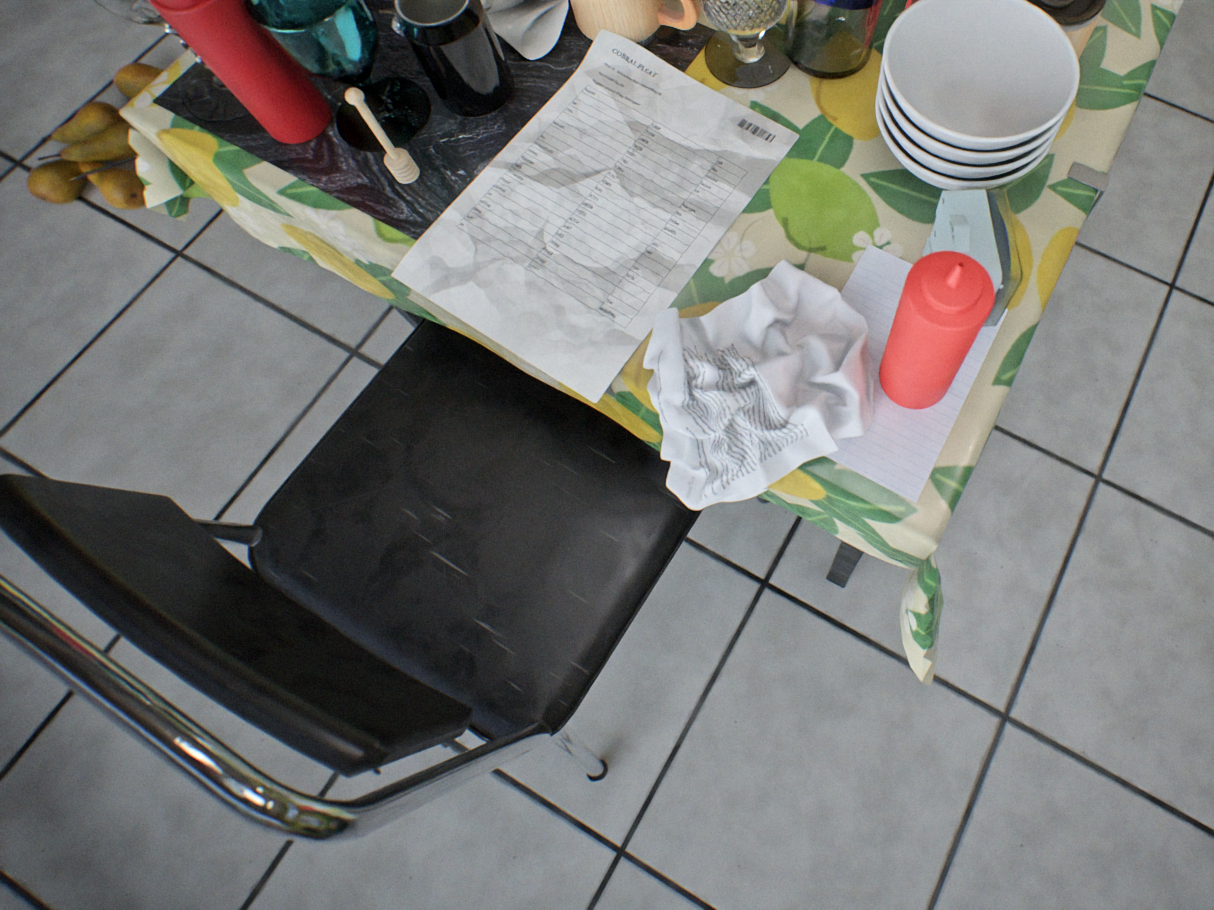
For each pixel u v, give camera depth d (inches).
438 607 33.86
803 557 52.37
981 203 24.14
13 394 55.67
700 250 27.95
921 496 24.69
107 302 58.62
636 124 30.01
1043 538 53.17
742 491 25.71
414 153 29.32
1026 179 29.48
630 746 47.71
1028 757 47.90
